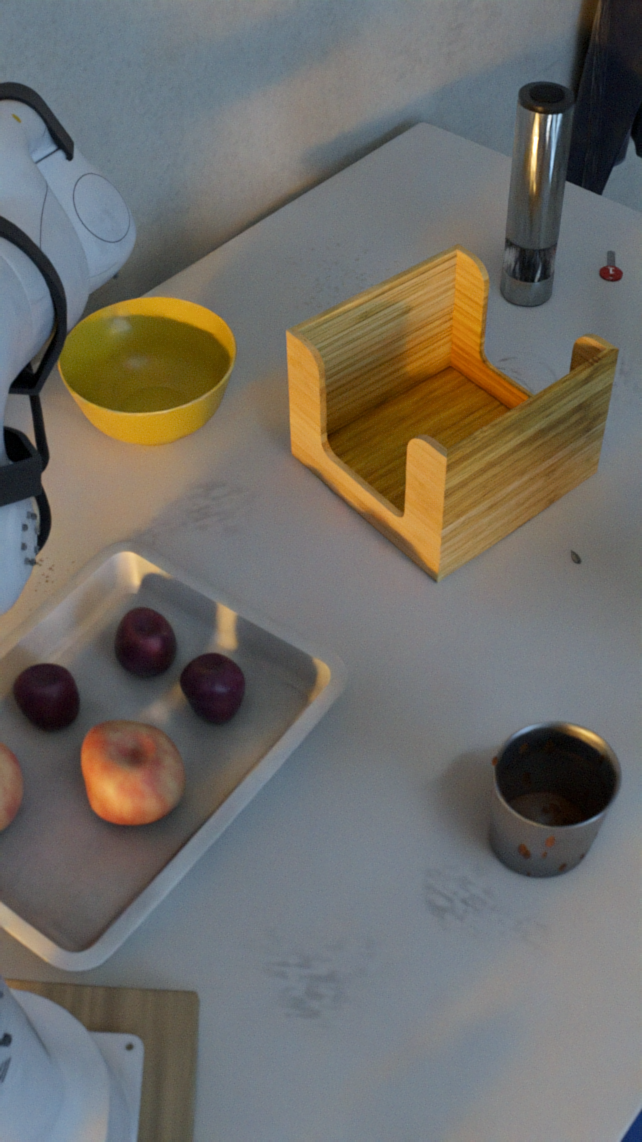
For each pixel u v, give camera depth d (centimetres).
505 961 65.6
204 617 86.4
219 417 105.2
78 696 77.9
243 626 84.4
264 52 123.3
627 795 75.8
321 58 131.2
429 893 69.7
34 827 71.7
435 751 78.8
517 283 117.5
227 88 120.9
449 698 82.4
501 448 87.7
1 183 57.7
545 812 74.3
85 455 100.6
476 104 161.7
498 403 106.6
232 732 79.3
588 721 80.9
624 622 88.1
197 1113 56.8
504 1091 58.5
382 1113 57.3
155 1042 58.7
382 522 94.0
